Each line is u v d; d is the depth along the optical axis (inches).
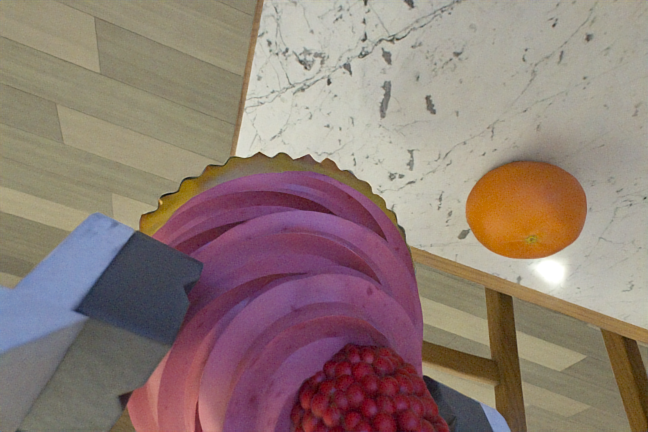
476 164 10.76
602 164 10.22
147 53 41.71
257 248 2.47
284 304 2.20
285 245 2.51
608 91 9.07
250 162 3.18
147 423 2.78
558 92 9.22
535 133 9.94
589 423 76.04
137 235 2.02
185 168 51.30
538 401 74.42
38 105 48.63
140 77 43.69
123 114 47.33
